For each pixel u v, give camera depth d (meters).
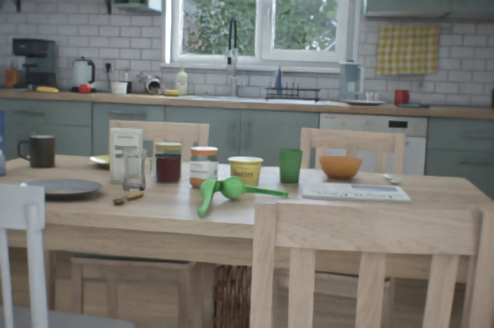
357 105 3.630
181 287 2.145
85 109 3.807
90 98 3.776
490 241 1.008
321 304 2.993
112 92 3.924
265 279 1.038
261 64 4.340
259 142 3.671
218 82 4.268
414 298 3.121
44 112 3.849
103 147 3.819
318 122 3.605
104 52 4.364
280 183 1.858
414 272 1.351
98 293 3.034
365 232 1.008
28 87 4.117
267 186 1.800
